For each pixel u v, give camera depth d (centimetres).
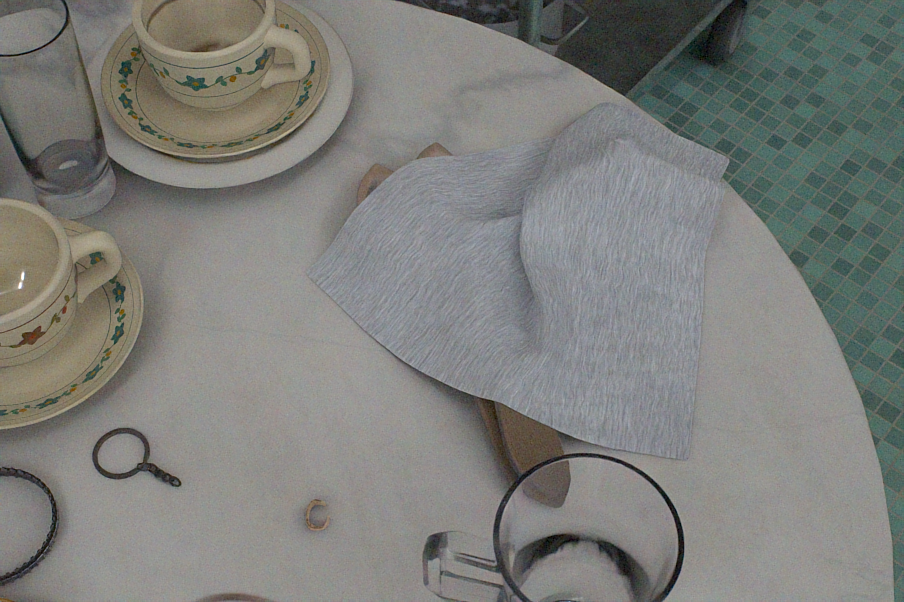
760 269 79.8
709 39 187.1
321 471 72.2
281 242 80.8
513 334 75.0
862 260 173.4
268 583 68.6
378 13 91.8
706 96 189.4
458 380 73.2
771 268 79.8
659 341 76.8
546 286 76.1
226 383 75.2
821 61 193.3
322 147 85.0
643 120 85.6
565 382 74.9
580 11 162.4
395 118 86.4
